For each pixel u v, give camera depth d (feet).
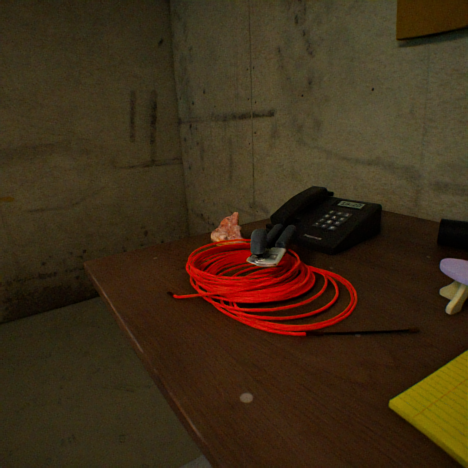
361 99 3.445
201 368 1.285
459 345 1.329
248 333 1.482
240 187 5.574
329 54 3.642
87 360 4.974
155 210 7.101
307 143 4.172
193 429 1.033
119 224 6.751
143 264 2.256
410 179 3.197
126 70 6.153
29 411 4.001
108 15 5.736
